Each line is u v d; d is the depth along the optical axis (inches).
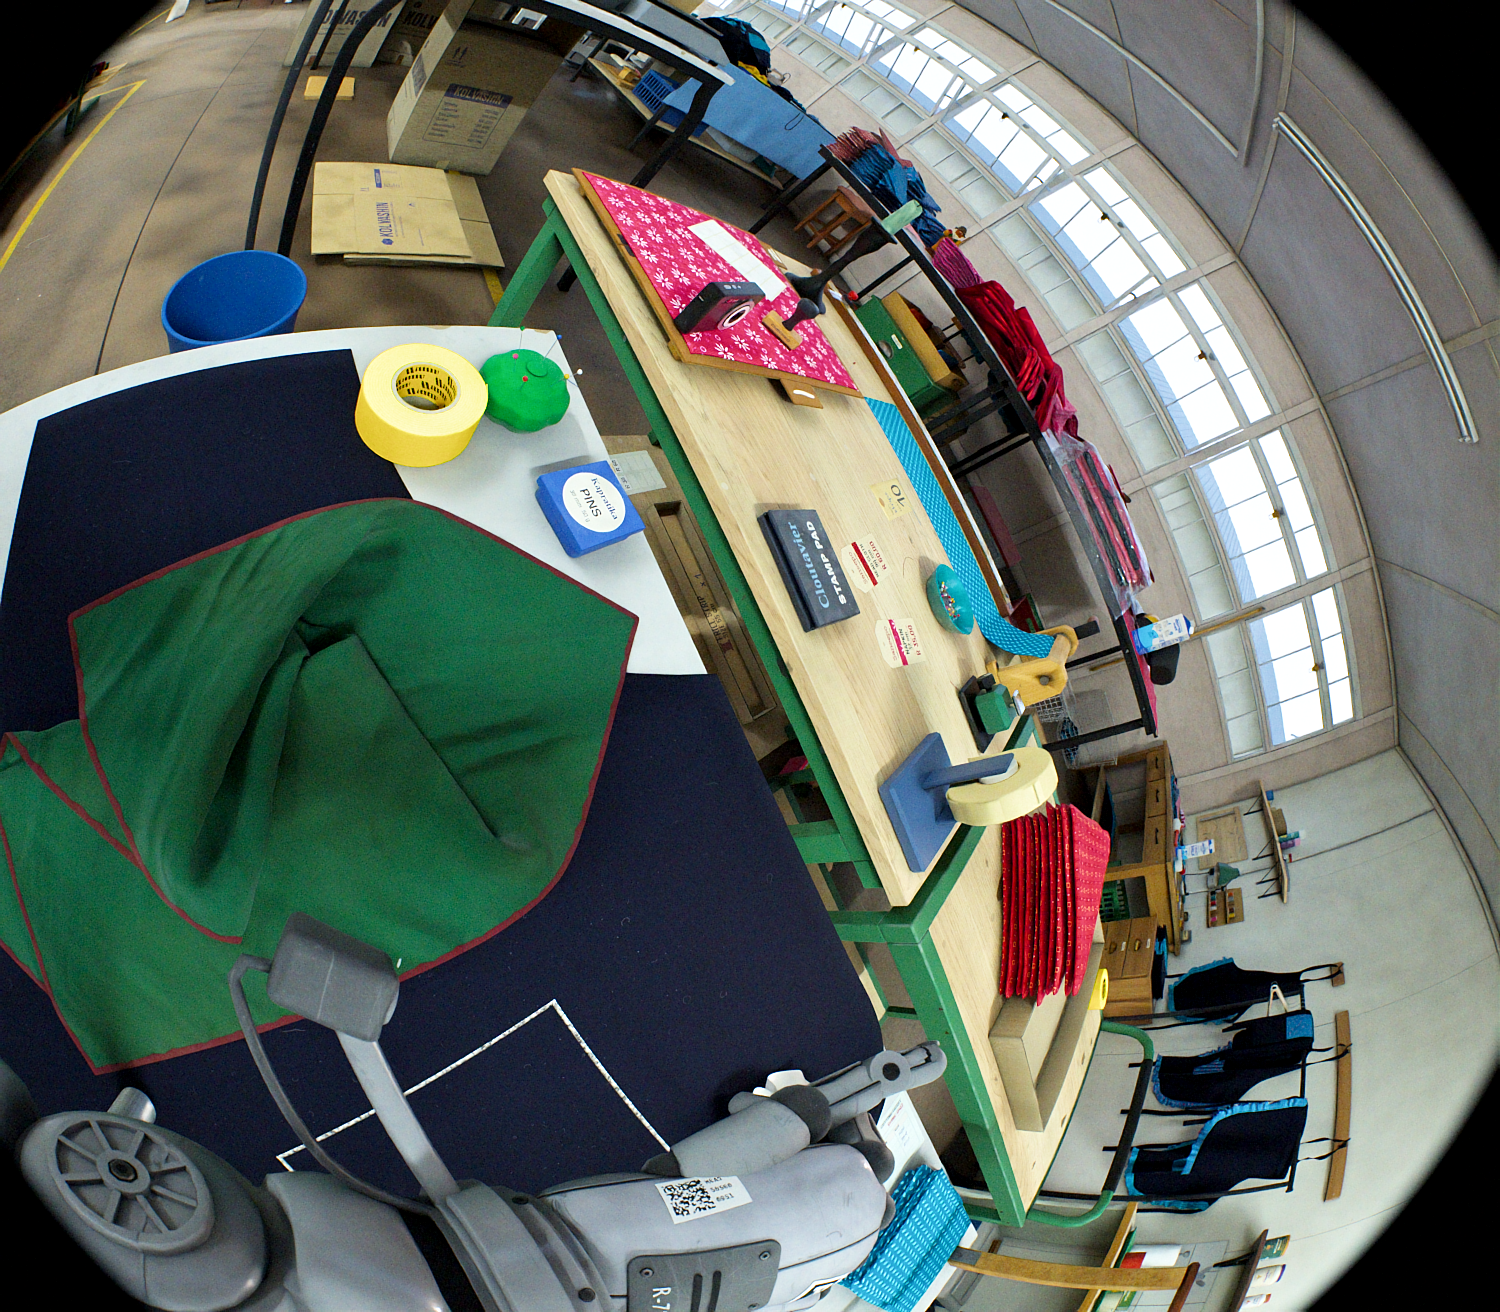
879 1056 5.60
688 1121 10.48
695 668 15.59
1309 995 44.04
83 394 4.90
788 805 48.96
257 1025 5.65
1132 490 117.54
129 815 5.13
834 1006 14.88
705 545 46.87
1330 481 72.65
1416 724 54.17
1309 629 88.06
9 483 3.32
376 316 40.60
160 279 22.15
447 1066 7.81
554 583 13.29
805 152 107.60
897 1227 11.73
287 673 7.62
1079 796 140.63
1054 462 63.26
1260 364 77.32
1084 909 20.07
